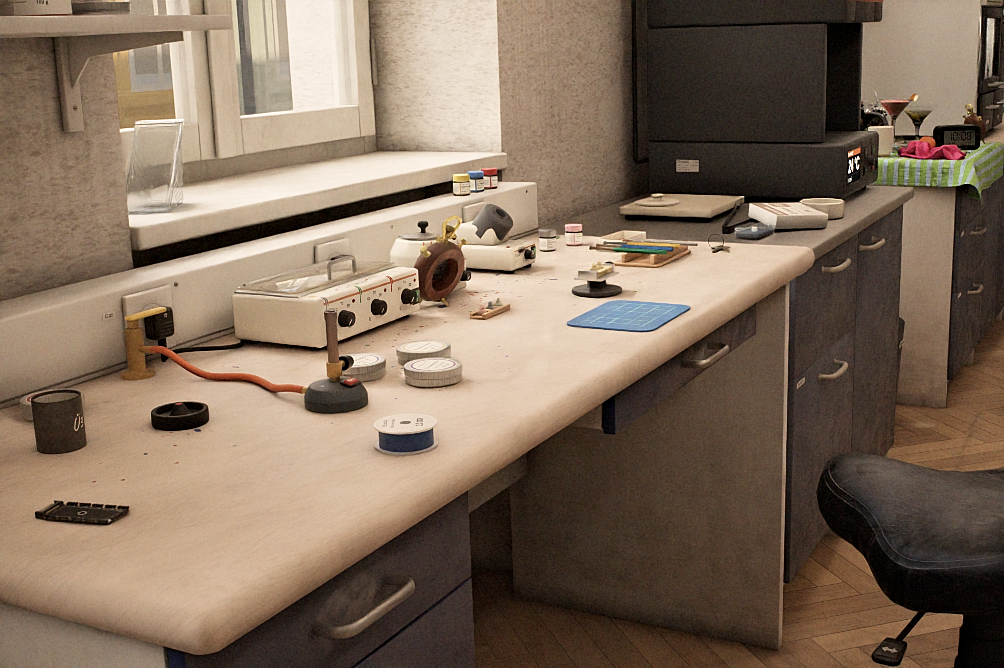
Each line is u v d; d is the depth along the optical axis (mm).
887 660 1657
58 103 1631
